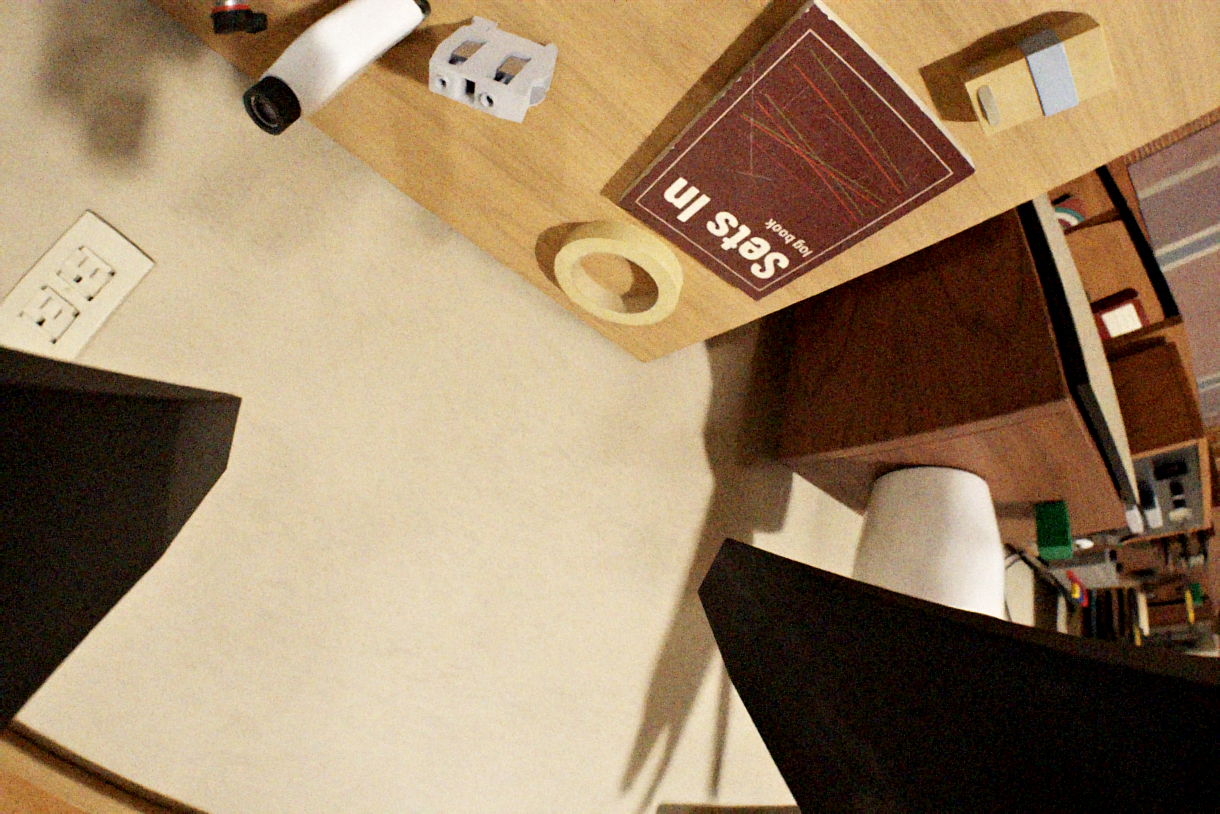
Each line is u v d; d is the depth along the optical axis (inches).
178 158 13.29
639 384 21.19
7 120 9.96
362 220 16.58
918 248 12.10
